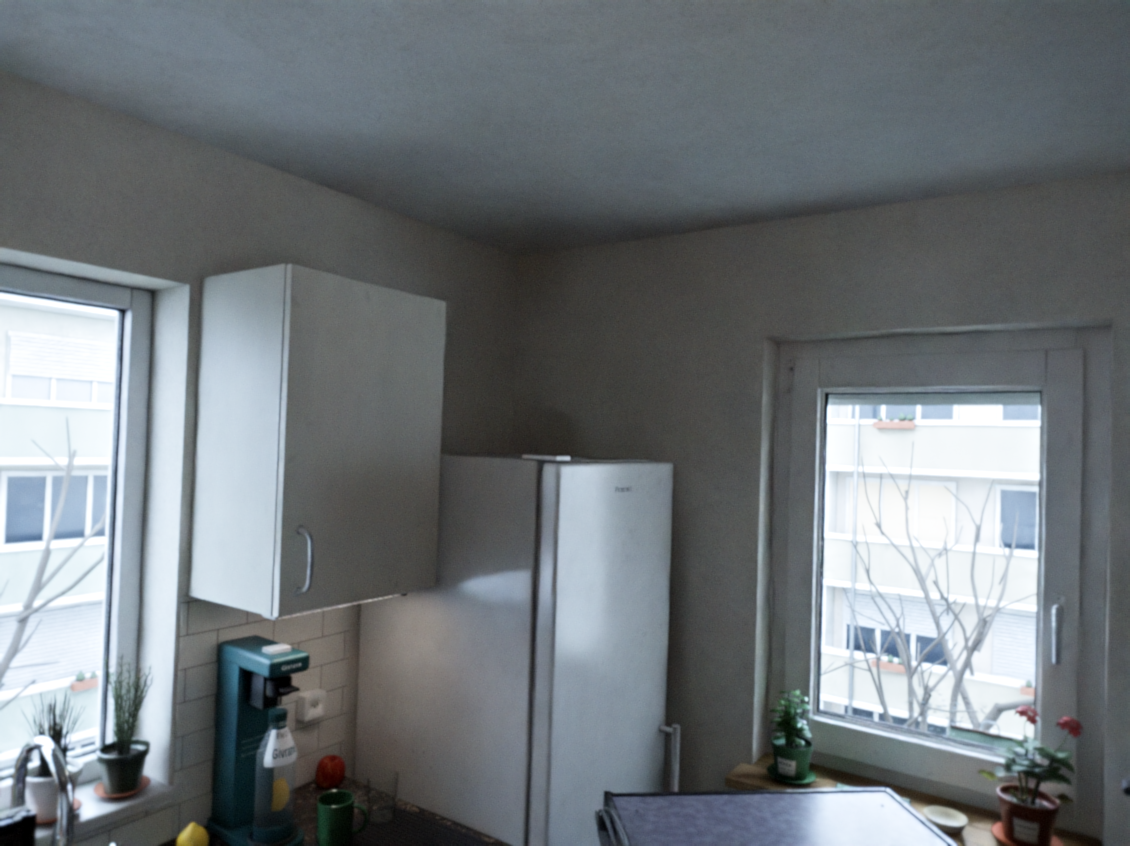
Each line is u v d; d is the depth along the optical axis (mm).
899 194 1932
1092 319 1754
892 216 2003
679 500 2321
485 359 2567
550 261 2629
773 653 2262
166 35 1271
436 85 1419
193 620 1726
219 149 1769
